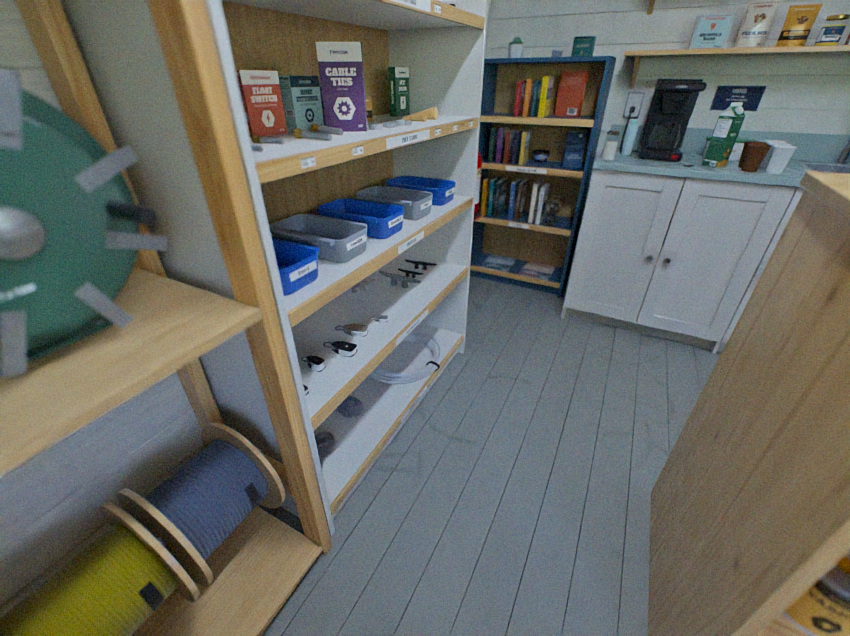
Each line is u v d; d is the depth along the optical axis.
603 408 1.698
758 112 1.911
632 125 1.950
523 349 2.069
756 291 0.911
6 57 0.638
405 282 1.586
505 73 2.333
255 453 0.958
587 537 1.220
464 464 1.451
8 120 0.448
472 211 1.639
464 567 1.145
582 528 1.244
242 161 0.634
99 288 0.571
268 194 1.155
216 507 0.897
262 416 1.046
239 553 1.122
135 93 0.678
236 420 1.142
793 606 0.615
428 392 1.785
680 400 1.740
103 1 0.612
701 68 1.933
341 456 1.339
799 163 1.817
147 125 0.704
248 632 0.961
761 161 1.626
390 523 1.258
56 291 0.527
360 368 1.155
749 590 0.613
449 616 1.040
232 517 0.930
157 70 0.627
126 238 0.586
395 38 1.457
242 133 0.615
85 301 0.559
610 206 1.927
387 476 1.407
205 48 0.516
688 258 1.873
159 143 0.712
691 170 1.687
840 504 0.474
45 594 0.711
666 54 1.792
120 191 0.626
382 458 1.474
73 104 0.687
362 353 1.218
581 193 2.201
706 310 1.943
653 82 2.044
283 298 0.783
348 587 1.100
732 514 0.734
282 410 0.858
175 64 0.531
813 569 0.507
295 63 1.127
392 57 1.494
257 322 0.738
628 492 1.355
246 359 0.940
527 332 2.207
